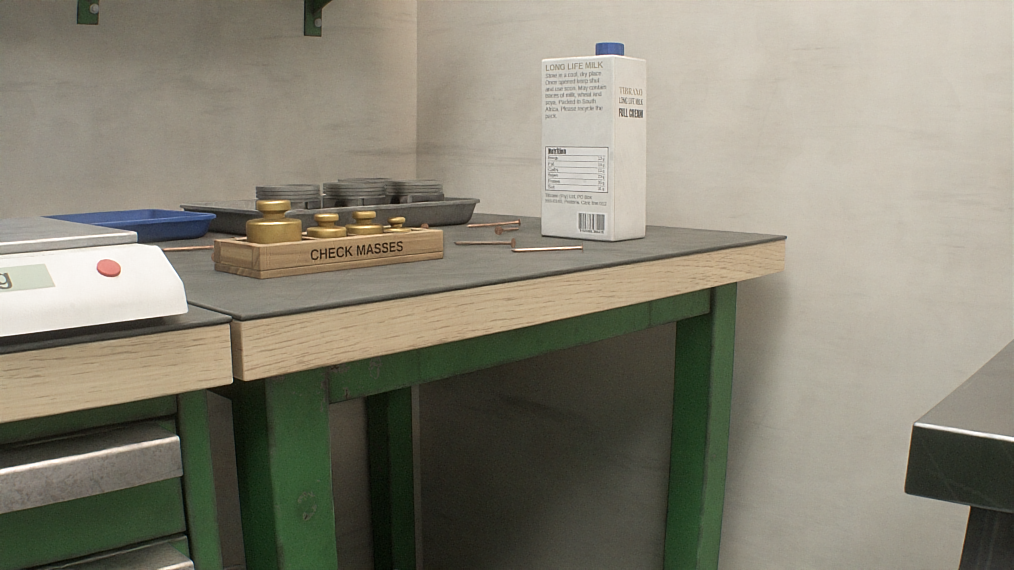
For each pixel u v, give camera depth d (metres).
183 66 1.151
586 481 1.268
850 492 0.989
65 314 0.433
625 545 1.227
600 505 1.254
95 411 0.486
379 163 1.406
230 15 1.194
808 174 1.005
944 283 0.899
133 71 1.099
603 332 0.837
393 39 1.404
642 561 1.208
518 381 1.344
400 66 1.419
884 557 0.959
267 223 0.678
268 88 1.251
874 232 0.953
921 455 0.296
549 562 1.329
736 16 1.049
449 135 1.402
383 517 1.402
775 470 1.059
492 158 1.344
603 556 1.256
